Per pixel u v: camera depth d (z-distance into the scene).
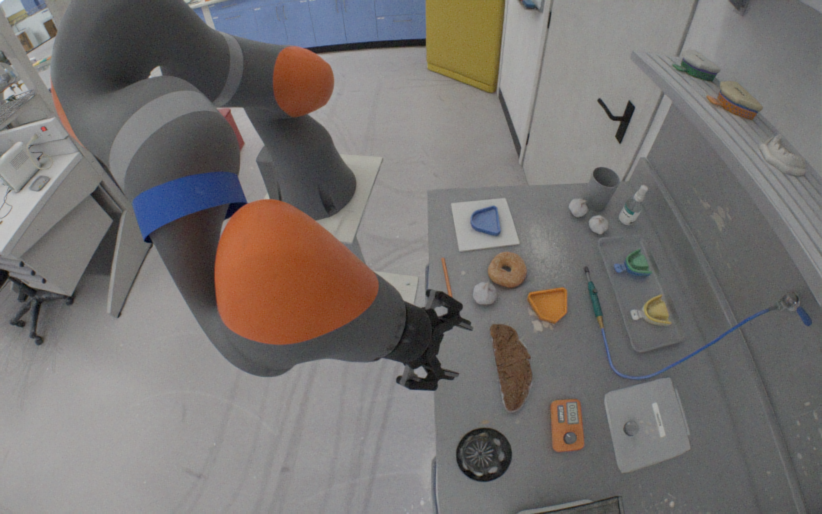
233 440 1.063
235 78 0.473
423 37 3.672
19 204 0.914
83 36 0.219
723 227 0.576
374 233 1.912
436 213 0.864
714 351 0.543
